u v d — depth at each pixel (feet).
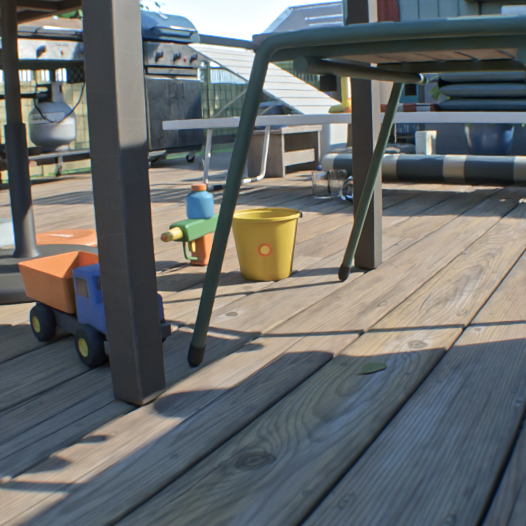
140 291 2.475
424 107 8.027
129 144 2.357
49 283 3.168
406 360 2.953
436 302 3.818
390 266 4.766
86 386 2.790
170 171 14.236
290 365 2.966
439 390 2.608
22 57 11.291
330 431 2.319
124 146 2.335
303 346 3.205
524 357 2.889
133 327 2.462
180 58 15.229
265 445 2.238
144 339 2.514
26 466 2.106
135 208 2.416
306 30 2.359
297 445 2.228
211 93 45.464
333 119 8.426
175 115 15.593
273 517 1.806
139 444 2.265
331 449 2.188
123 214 2.369
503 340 3.129
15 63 4.424
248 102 2.532
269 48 2.441
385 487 1.931
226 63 9.419
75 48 12.403
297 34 2.368
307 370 2.895
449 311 3.634
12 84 4.436
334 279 4.460
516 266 4.595
